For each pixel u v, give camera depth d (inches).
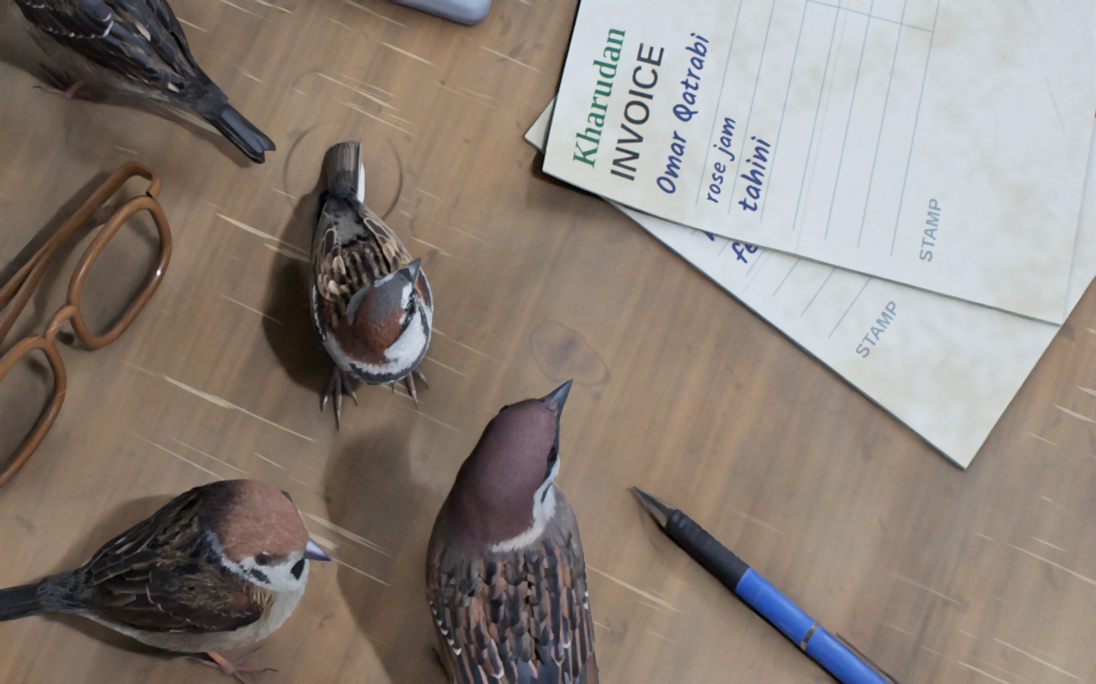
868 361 43.49
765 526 42.52
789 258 44.22
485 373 43.61
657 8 46.00
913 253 44.13
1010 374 43.37
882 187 44.61
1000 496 42.66
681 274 44.25
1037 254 44.09
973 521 42.50
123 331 43.83
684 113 45.20
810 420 43.21
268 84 45.74
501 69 45.79
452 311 44.04
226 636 39.82
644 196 44.54
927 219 44.37
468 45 45.98
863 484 42.77
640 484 42.82
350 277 41.71
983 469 42.84
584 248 44.46
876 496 42.69
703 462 42.95
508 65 45.82
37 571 42.39
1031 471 42.82
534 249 44.46
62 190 45.00
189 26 46.20
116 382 43.63
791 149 44.90
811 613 41.95
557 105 45.21
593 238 44.52
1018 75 45.39
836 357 43.52
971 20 45.82
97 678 41.70
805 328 43.73
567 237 44.54
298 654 41.80
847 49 45.61
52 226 44.75
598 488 42.81
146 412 43.42
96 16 43.41
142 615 40.09
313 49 45.99
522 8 46.25
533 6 46.26
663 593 42.11
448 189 44.91
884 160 44.80
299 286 44.26
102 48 43.73
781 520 42.55
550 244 44.49
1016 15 45.81
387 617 42.02
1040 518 42.51
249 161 45.17
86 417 43.40
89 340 43.27
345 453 43.10
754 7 45.98
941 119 45.09
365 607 42.09
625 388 43.47
